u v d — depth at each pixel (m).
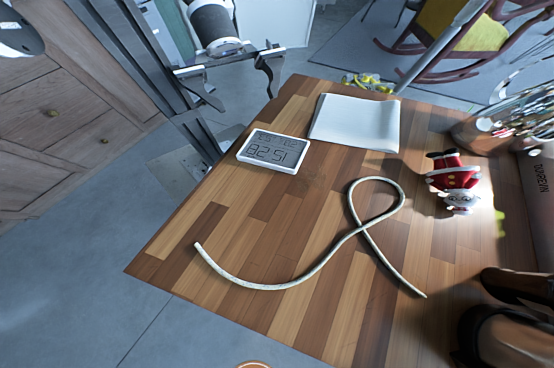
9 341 0.739
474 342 0.204
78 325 0.769
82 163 0.991
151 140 1.256
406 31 1.614
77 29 0.709
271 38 1.768
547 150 0.316
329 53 1.833
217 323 0.783
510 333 0.188
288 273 0.250
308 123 0.389
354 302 0.236
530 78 1.708
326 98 0.422
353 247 0.269
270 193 0.308
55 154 0.868
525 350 0.171
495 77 1.702
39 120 0.757
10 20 0.170
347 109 0.407
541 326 0.185
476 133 0.331
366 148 0.359
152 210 1.017
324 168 0.335
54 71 0.715
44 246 0.914
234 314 0.227
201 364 0.720
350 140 0.364
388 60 1.798
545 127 0.269
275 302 0.234
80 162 0.980
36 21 0.620
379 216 0.293
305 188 0.314
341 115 0.397
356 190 0.314
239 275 0.248
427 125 0.394
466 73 1.527
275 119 0.392
